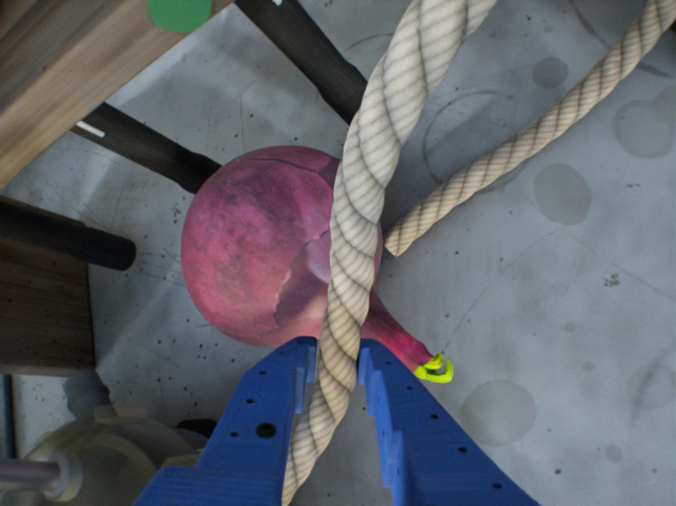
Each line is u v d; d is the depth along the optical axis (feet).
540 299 0.547
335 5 0.800
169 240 0.846
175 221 0.850
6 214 0.630
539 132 0.559
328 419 0.413
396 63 0.234
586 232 0.540
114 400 0.820
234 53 0.888
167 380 0.774
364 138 0.265
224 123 0.853
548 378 0.523
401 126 0.257
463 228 0.609
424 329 0.601
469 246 0.600
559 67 0.598
